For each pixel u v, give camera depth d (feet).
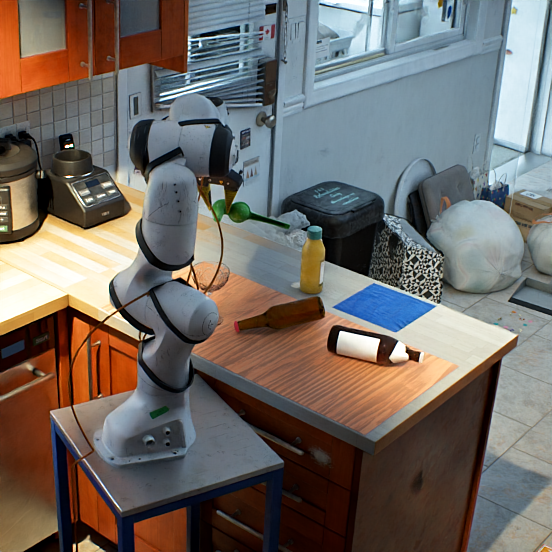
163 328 6.887
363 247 14.364
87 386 9.504
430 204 17.409
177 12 10.479
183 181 6.637
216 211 8.935
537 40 21.294
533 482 11.840
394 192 17.337
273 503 7.473
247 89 13.315
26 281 9.270
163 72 12.060
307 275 9.202
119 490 6.963
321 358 8.291
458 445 8.921
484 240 15.762
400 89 16.442
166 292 6.898
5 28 8.910
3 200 9.655
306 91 14.421
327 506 7.931
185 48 10.748
